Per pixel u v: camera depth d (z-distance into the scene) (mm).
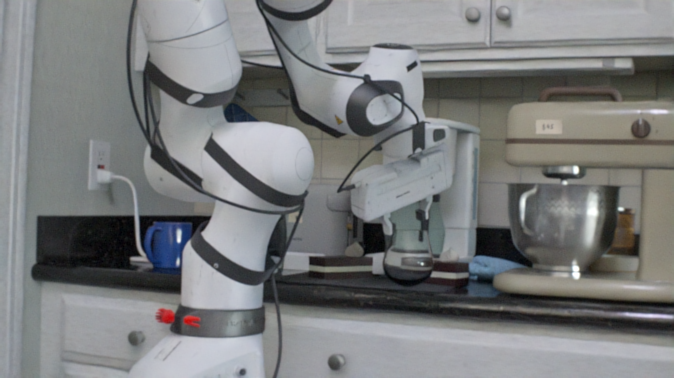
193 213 2344
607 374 1329
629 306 1324
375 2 1820
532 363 1374
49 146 1795
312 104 1352
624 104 1433
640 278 1408
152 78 1077
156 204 2177
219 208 1097
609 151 1432
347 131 1324
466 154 1863
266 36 1915
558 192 1423
